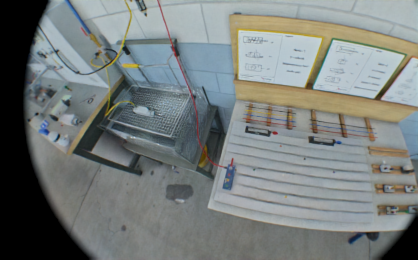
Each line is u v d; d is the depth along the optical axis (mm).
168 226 1142
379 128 766
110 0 566
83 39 723
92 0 569
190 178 1409
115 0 565
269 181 648
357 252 873
